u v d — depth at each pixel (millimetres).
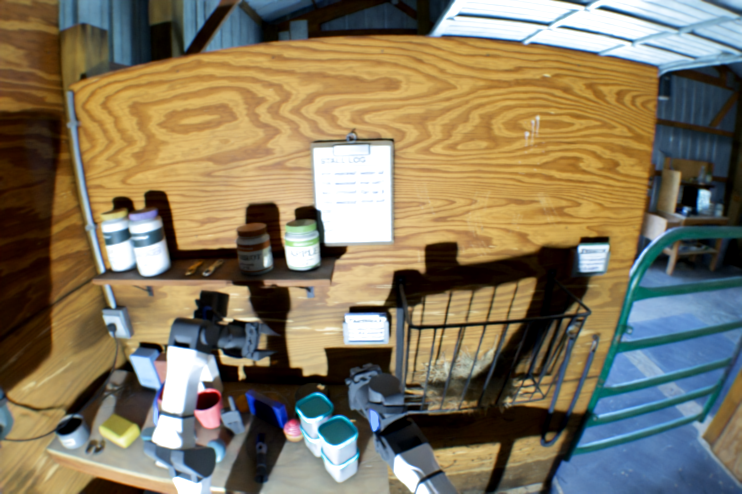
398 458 491
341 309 1076
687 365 2088
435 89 859
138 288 1057
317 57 830
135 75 825
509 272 1036
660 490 1225
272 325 1097
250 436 936
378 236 978
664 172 3730
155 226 864
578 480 1422
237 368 1162
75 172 1002
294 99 867
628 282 1116
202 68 830
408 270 1032
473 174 936
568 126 883
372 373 675
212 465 542
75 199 1012
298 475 810
